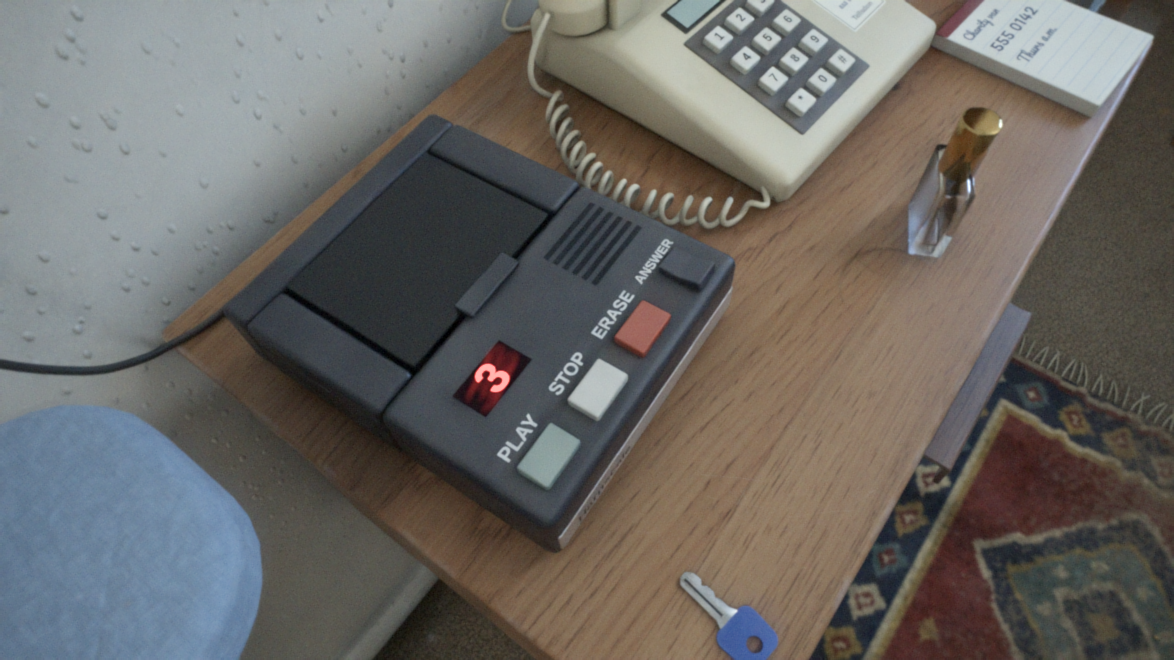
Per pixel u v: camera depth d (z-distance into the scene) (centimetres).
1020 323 48.2
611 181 47.4
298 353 36.8
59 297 40.1
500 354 36.2
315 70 46.2
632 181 48.5
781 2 49.8
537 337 36.6
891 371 40.5
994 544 103.2
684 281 37.6
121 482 22.1
